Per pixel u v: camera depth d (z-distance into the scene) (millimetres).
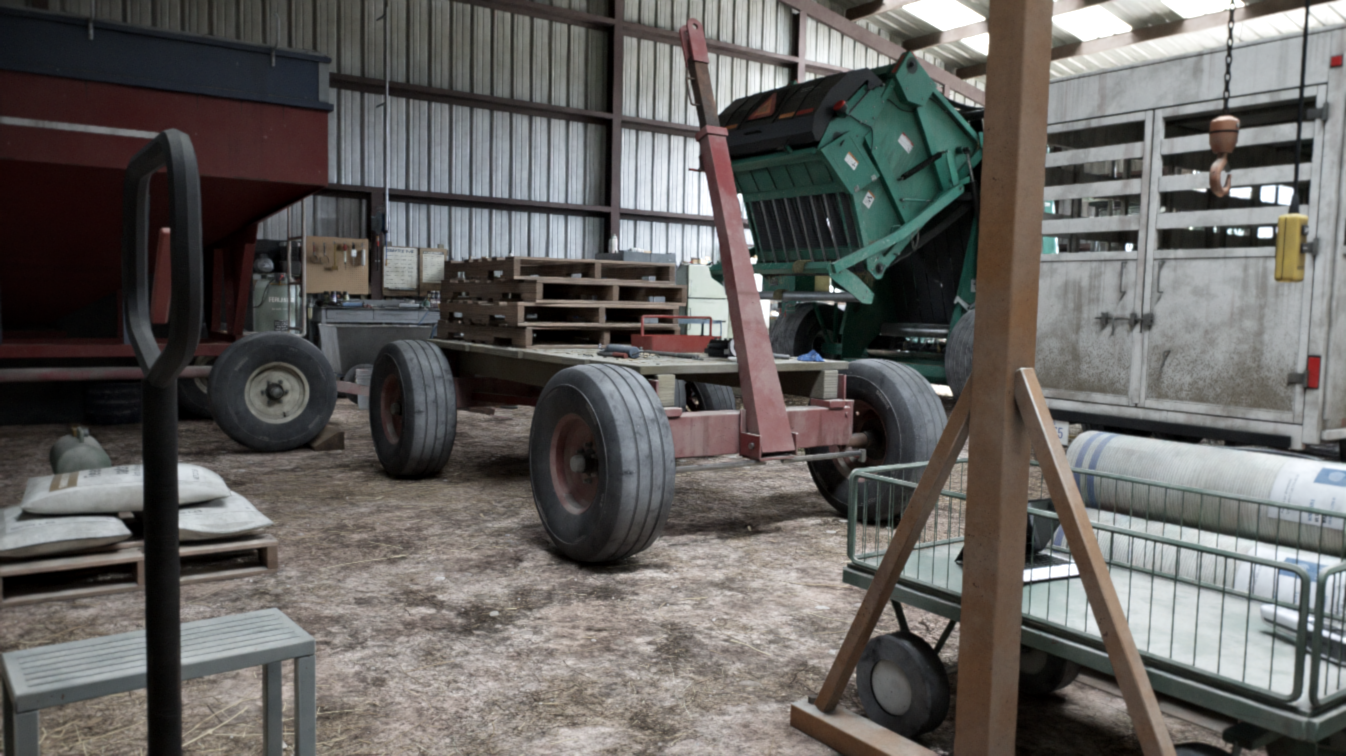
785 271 9917
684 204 16194
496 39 14149
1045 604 2301
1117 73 6197
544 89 14624
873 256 9829
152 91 6002
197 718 2517
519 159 14486
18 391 7698
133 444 6910
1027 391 1986
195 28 11976
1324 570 1705
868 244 9800
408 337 9975
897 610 2613
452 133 13888
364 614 3366
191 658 1672
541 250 14798
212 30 12091
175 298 879
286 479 5739
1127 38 16636
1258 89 5518
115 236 6612
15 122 5628
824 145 9352
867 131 9661
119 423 7901
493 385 6173
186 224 878
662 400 4282
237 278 7132
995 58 1999
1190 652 1999
